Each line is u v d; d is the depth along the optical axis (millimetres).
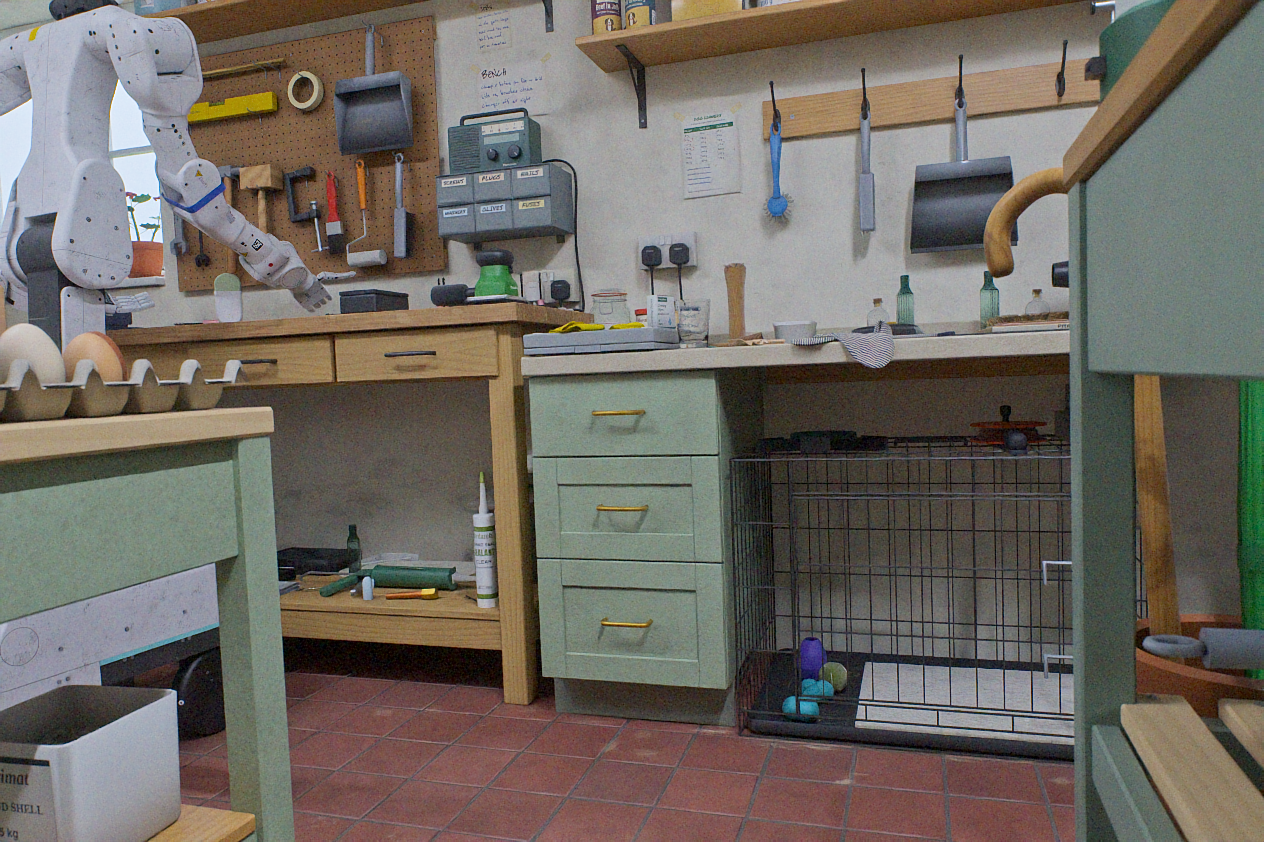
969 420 2157
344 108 2544
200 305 2835
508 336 1979
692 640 1810
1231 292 327
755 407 2173
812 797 1544
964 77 2092
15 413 603
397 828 1493
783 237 2264
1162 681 674
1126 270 487
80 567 616
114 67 1809
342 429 2703
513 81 2455
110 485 640
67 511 607
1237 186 319
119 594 1714
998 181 2080
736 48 2230
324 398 2716
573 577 1873
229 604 765
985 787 1553
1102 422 601
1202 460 2012
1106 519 604
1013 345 1564
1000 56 2083
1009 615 2160
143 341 2256
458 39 2501
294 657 2462
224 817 765
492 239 2475
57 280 1826
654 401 1793
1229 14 312
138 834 716
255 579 763
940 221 2112
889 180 2177
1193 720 577
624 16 2350
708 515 1775
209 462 730
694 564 1792
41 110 1866
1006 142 2092
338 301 2677
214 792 1653
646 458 1807
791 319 2271
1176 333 396
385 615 2137
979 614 2180
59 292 1829
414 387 2618
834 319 2239
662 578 1813
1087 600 611
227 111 2685
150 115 1852
